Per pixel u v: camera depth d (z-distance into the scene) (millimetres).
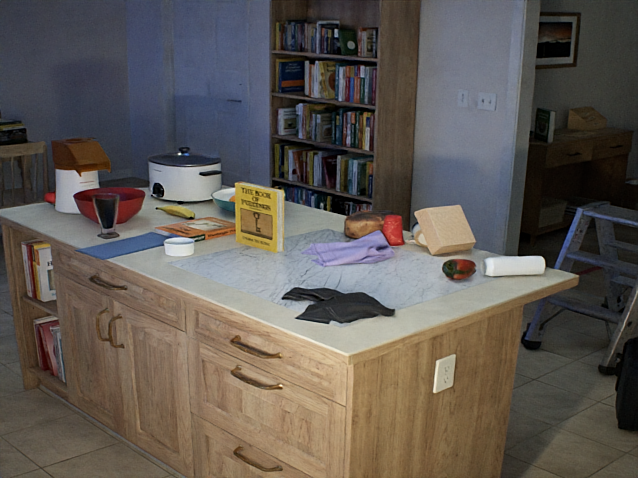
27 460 3026
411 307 2328
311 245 2837
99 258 2707
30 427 3263
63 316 3118
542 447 3162
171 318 2594
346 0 5352
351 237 2950
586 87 6156
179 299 2535
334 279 2542
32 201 5086
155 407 2812
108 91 7248
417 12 4992
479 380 2446
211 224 3026
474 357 2394
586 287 4905
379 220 2924
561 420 3366
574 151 5594
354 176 5332
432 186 5304
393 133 5162
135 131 7454
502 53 4706
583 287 4905
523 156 4888
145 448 2940
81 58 6998
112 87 7261
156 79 7046
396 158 5242
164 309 2624
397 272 2610
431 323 2217
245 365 2386
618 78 6403
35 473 2943
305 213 3277
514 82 4690
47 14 6692
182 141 7139
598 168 6288
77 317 3042
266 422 2389
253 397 2401
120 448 3130
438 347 2270
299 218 3206
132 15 7064
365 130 5174
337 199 5542
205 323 2473
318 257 2711
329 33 5173
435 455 2421
